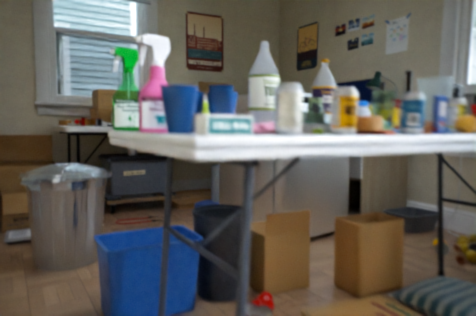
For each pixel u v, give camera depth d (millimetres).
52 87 3858
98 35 4044
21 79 3734
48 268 2187
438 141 1138
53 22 3895
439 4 3204
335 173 2853
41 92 3796
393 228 1944
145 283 1603
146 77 4268
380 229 1901
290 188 2598
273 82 1378
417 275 2175
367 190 3176
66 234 2165
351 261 1897
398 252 1967
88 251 2251
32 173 2162
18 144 3715
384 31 3645
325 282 2044
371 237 1882
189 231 1813
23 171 3251
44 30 3780
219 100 1194
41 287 1979
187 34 4451
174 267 1654
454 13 3083
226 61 4697
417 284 1838
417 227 3007
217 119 878
